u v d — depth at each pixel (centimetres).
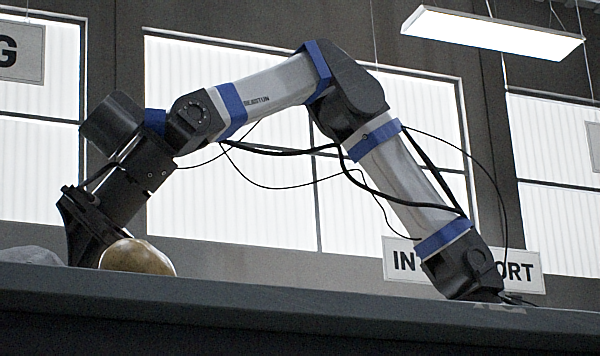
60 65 930.4
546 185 1057.5
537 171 1068.0
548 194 1063.1
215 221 931.7
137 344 140.2
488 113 1055.9
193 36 975.3
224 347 144.1
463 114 1049.0
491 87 1067.9
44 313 137.5
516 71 1085.7
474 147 1036.5
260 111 173.4
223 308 139.5
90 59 929.7
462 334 153.1
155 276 137.7
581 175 1084.0
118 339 139.6
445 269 178.7
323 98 185.4
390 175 178.9
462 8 1089.1
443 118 1050.7
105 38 941.3
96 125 161.7
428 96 1051.5
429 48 1057.8
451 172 1024.2
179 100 166.8
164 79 961.0
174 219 919.9
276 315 142.5
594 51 1131.5
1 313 135.5
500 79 1075.2
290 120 991.0
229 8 994.8
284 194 963.0
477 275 176.2
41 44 543.6
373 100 179.3
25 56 538.4
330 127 182.7
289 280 924.2
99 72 928.5
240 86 172.9
